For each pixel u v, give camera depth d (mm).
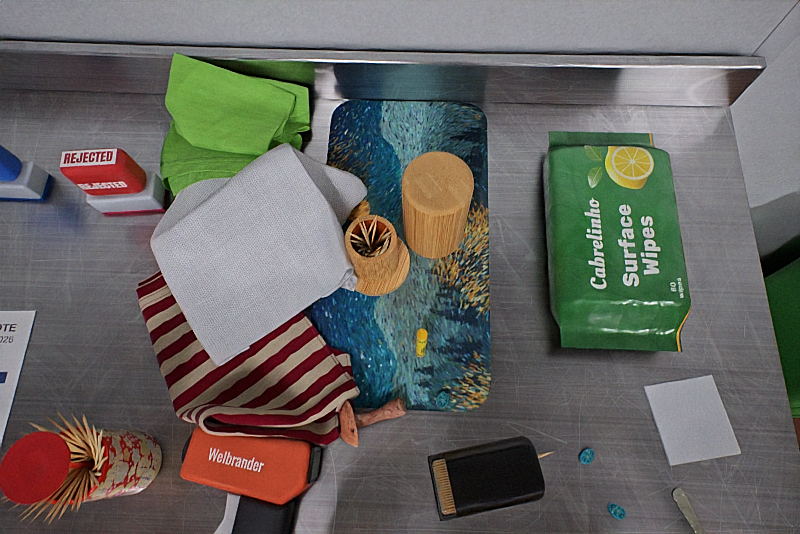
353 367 468
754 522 425
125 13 509
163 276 482
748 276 493
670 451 440
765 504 429
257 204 470
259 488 404
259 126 517
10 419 462
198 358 467
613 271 442
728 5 473
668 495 432
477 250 504
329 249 476
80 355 479
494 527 426
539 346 474
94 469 385
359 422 436
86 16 516
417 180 418
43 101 573
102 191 485
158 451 444
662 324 447
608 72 511
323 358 465
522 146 544
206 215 465
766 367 465
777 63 538
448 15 493
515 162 538
